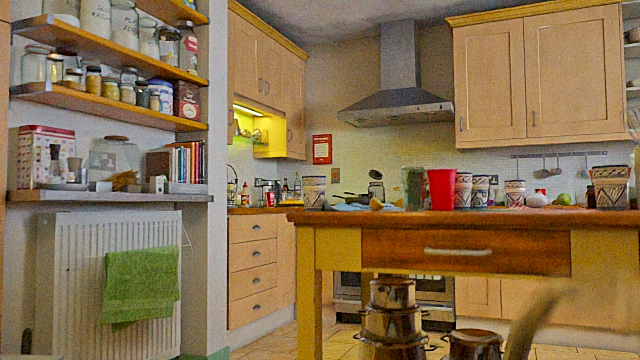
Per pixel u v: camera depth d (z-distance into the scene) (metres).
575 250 1.153
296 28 3.966
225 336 2.627
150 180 2.175
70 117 1.982
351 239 1.381
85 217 1.890
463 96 3.495
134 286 1.962
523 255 1.196
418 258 1.300
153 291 2.066
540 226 1.175
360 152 4.140
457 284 3.194
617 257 1.117
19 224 1.764
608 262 1.124
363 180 4.116
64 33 1.764
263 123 4.030
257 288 3.118
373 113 3.590
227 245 2.830
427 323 3.345
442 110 3.389
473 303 3.154
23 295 1.771
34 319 1.808
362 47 4.184
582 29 3.213
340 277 3.525
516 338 0.156
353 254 1.377
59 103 1.858
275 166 4.443
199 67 2.578
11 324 1.725
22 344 1.412
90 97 1.819
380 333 1.714
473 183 1.498
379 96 3.735
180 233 2.427
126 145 2.266
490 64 3.438
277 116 3.853
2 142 1.626
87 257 1.771
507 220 1.193
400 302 1.722
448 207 1.304
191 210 2.552
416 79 3.760
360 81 4.176
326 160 4.208
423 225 1.289
